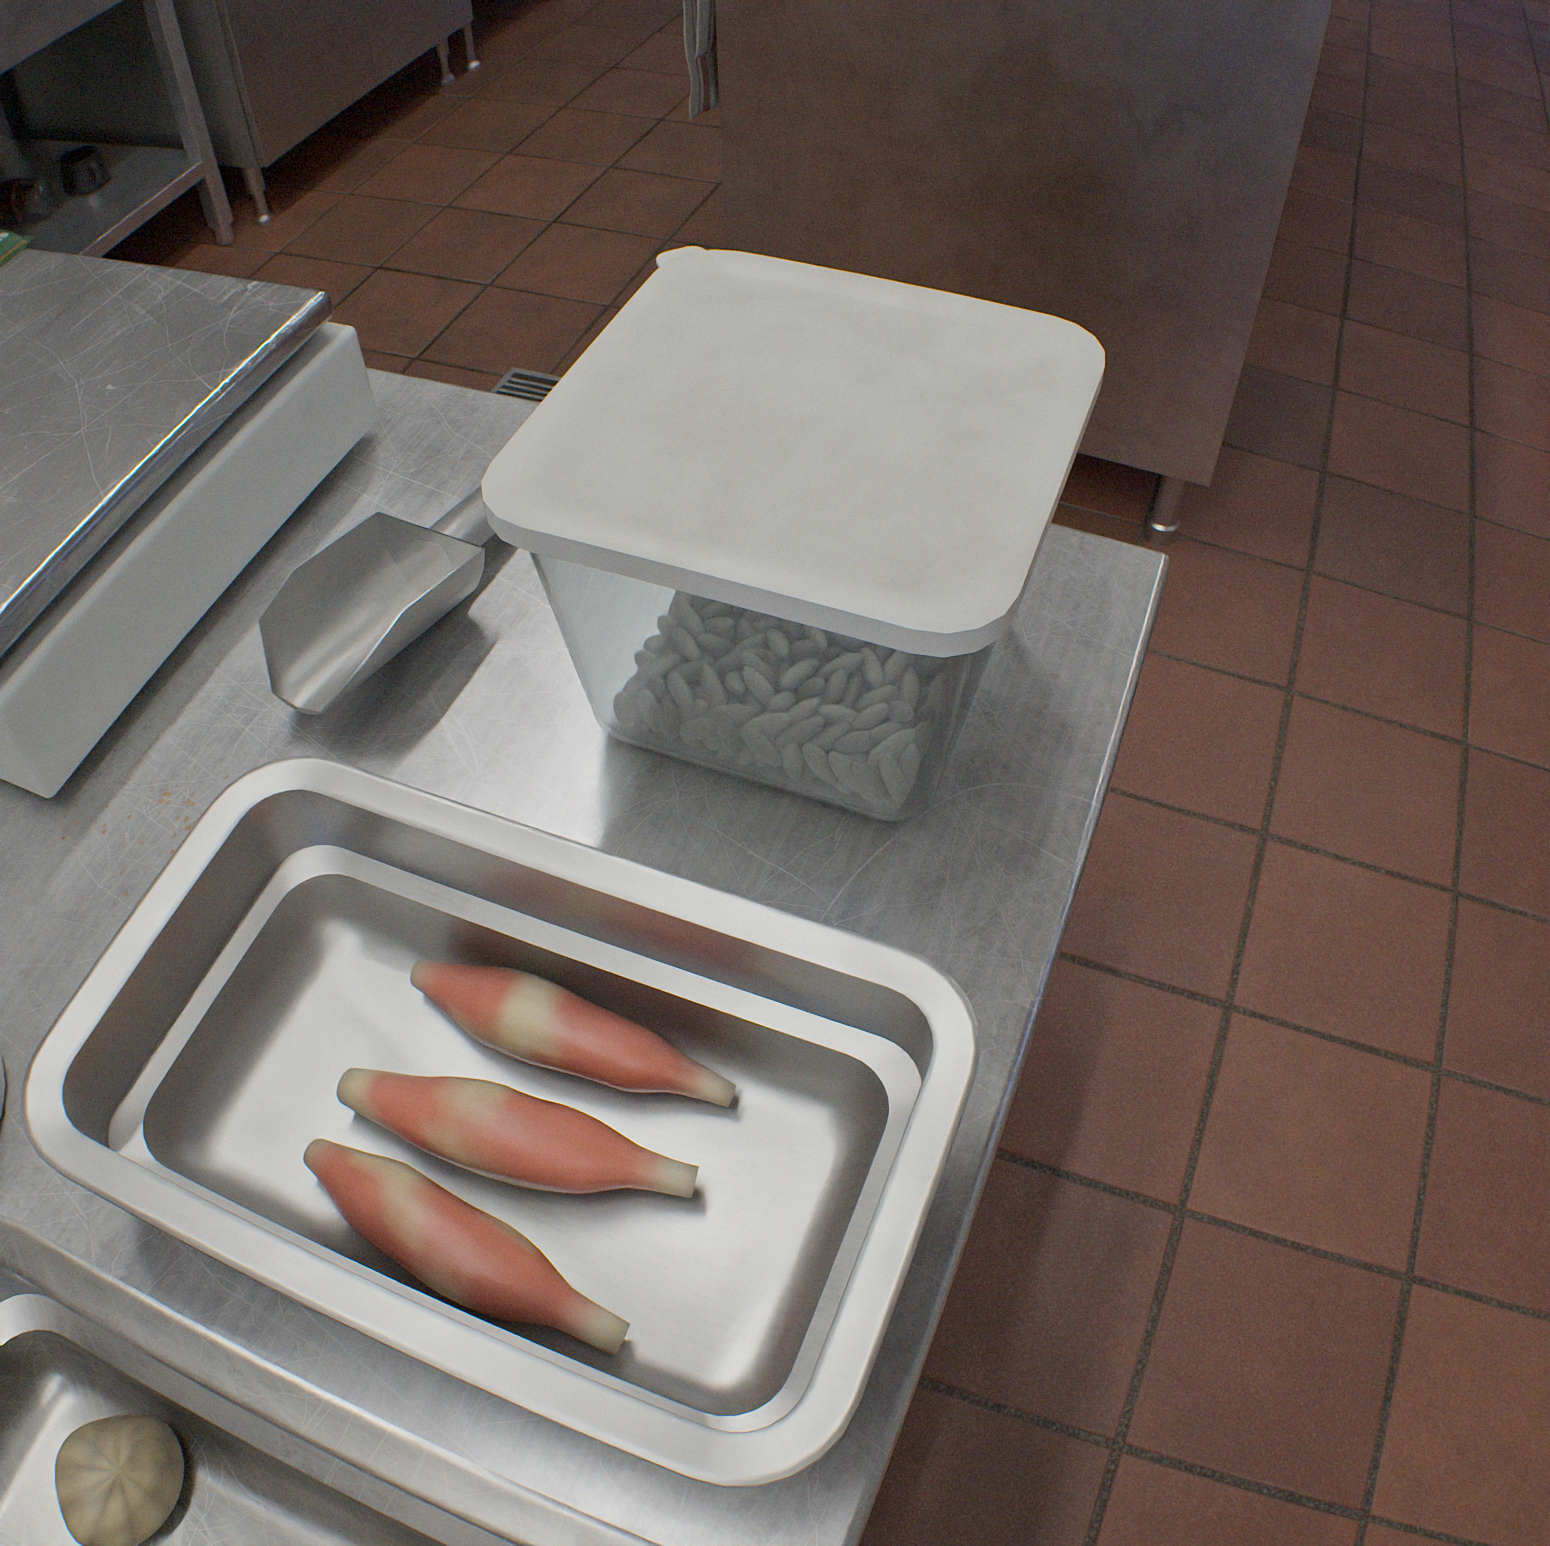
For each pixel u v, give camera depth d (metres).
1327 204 2.555
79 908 0.474
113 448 0.505
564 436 0.433
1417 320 2.283
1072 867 0.485
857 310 0.479
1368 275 2.377
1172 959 1.463
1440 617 1.797
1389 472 1.997
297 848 0.452
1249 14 1.249
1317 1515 1.089
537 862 0.410
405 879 0.447
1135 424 1.718
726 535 0.402
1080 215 1.515
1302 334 2.236
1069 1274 1.245
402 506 0.612
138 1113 0.393
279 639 0.519
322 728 0.528
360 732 0.527
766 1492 0.353
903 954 0.389
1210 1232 1.267
